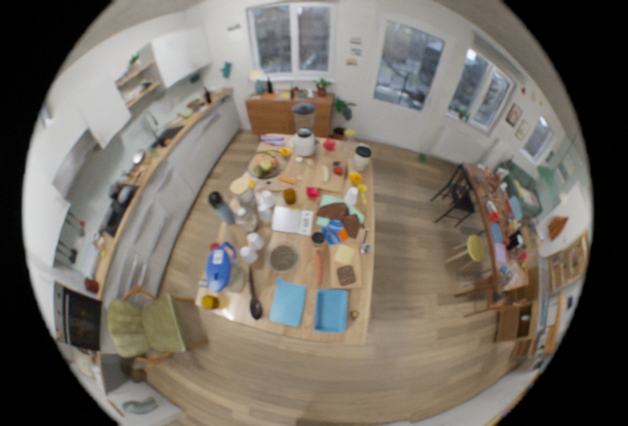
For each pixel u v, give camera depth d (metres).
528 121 0.974
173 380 0.911
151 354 1.027
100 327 0.482
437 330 1.277
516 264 0.857
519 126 1.206
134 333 0.745
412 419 0.658
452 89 1.519
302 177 1.166
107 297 0.693
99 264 0.746
